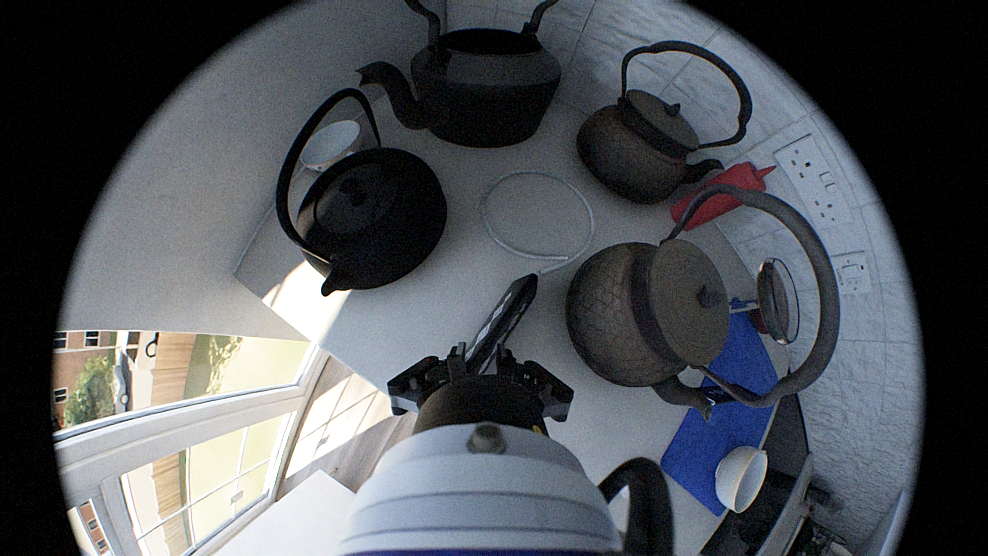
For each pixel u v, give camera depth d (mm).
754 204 64
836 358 187
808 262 153
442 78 123
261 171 161
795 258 176
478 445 65
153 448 247
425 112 166
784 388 86
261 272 241
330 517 831
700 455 325
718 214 201
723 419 322
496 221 263
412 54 146
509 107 166
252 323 337
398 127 227
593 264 213
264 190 190
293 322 258
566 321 263
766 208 57
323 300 258
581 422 302
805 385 70
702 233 282
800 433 402
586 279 215
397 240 193
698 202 107
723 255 289
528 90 140
